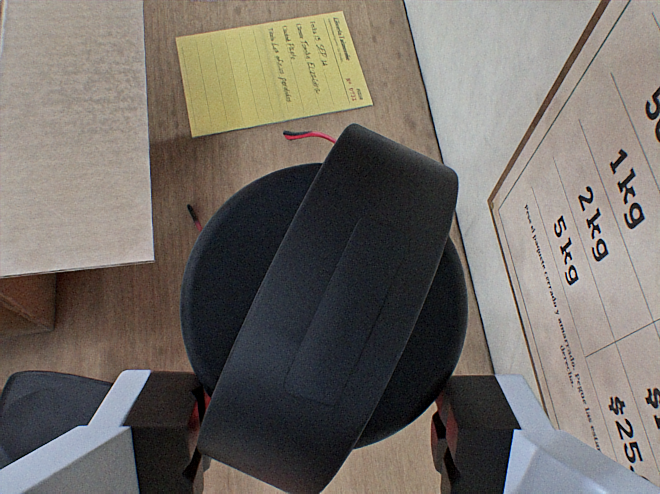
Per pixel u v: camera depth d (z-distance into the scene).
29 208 0.320
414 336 0.091
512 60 0.305
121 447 0.080
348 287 0.057
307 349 0.057
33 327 0.375
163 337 0.390
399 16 0.516
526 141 0.285
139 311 0.397
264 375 0.058
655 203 0.189
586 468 0.074
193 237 0.421
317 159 0.452
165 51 0.492
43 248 0.311
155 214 0.428
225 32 0.501
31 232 0.314
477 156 0.377
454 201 0.066
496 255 0.362
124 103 0.357
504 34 0.312
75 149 0.339
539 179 0.274
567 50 0.247
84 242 0.315
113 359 0.383
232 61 0.488
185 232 0.423
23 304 0.348
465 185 0.409
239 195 0.094
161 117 0.464
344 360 0.057
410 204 0.063
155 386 0.090
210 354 0.091
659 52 0.179
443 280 0.092
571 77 0.234
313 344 0.057
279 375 0.058
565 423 0.275
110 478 0.079
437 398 0.097
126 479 0.082
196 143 0.455
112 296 0.401
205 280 0.092
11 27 0.371
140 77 0.367
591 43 0.217
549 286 0.276
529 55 0.284
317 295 0.057
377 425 0.090
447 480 0.089
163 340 0.389
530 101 0.289
